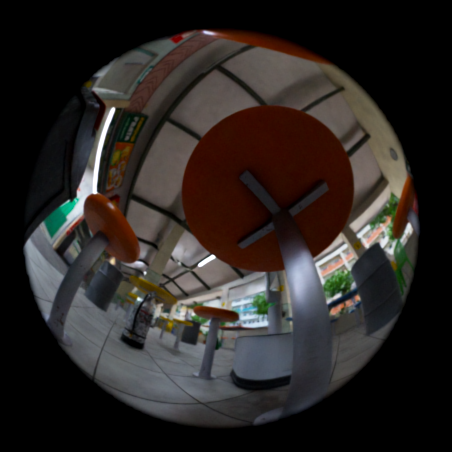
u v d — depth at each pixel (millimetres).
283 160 360
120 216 254
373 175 1627
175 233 4079
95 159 2163
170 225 5094
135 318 522
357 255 1929
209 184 464
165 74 856
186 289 8350
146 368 208
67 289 102
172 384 157
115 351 196
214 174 437
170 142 2652
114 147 1608
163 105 1778
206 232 620
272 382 181
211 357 426
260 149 354
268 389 149
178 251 6138
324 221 468
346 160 269
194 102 1887
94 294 893
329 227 481
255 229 564
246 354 356
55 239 893
